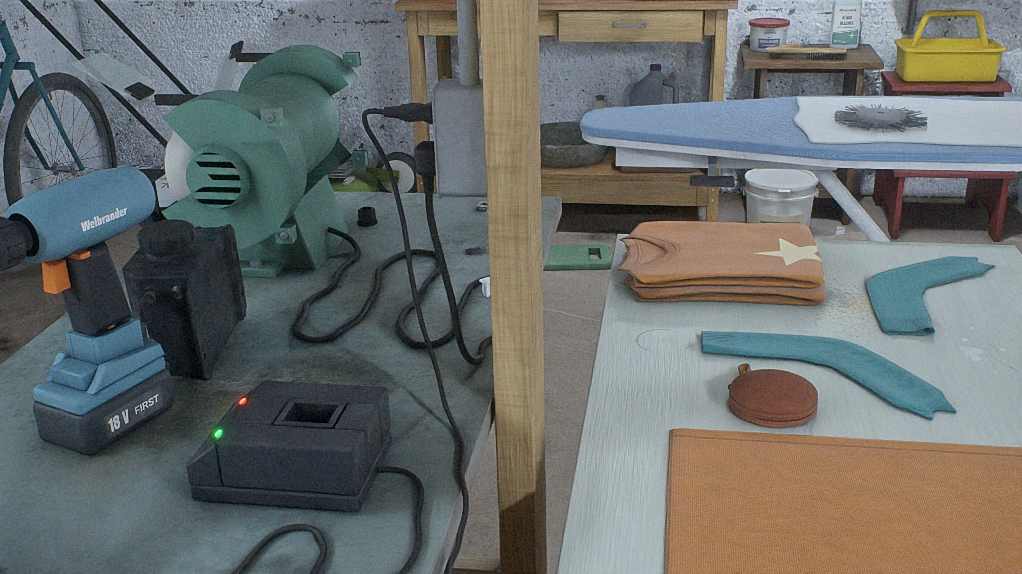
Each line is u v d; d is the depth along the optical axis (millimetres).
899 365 1239
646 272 1420
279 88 1397
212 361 1148
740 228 1558
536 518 1117
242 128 1237
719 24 3517
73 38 4431
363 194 1684
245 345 1201
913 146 1698
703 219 4033
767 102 1985
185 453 996
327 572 830
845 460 1053
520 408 1054
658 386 1210
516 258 991
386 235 1512
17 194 3437
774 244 1506
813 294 1383
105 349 1002
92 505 923
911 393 1170
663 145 1815
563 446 2597
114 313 1009
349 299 1310
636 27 3510
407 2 3640
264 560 846
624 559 929
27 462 990
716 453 1071
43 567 846
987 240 3752
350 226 1550
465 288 1331
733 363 1256
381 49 4299
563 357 3028
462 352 1103
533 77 972
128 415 1020
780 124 1842
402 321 1235
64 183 959
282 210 1271
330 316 1266
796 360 1258
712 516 975
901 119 1787
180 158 1283
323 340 1198
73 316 997
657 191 3776
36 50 4181
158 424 1046
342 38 4306
